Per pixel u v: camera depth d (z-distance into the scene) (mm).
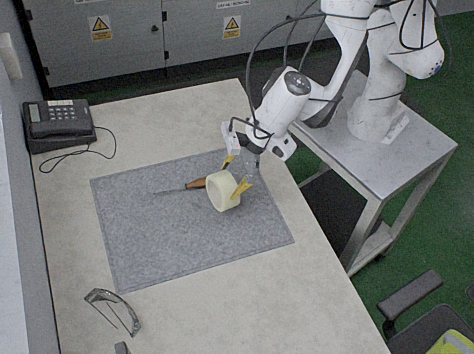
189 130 1594
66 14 2324
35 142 1441
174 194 1423
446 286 2146
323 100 1124
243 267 1295
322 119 1138
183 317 1197
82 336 1150
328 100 1124
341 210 1966
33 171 1444
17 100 1542
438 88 3001
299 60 3065
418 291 1377
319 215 1943
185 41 2696
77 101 1600
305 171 2503
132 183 1437
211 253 1309
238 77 2919
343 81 1112
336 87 1120
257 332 1187
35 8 2247
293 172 2493
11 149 1185
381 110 1478
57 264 1261
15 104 1470
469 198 2470
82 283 1233
